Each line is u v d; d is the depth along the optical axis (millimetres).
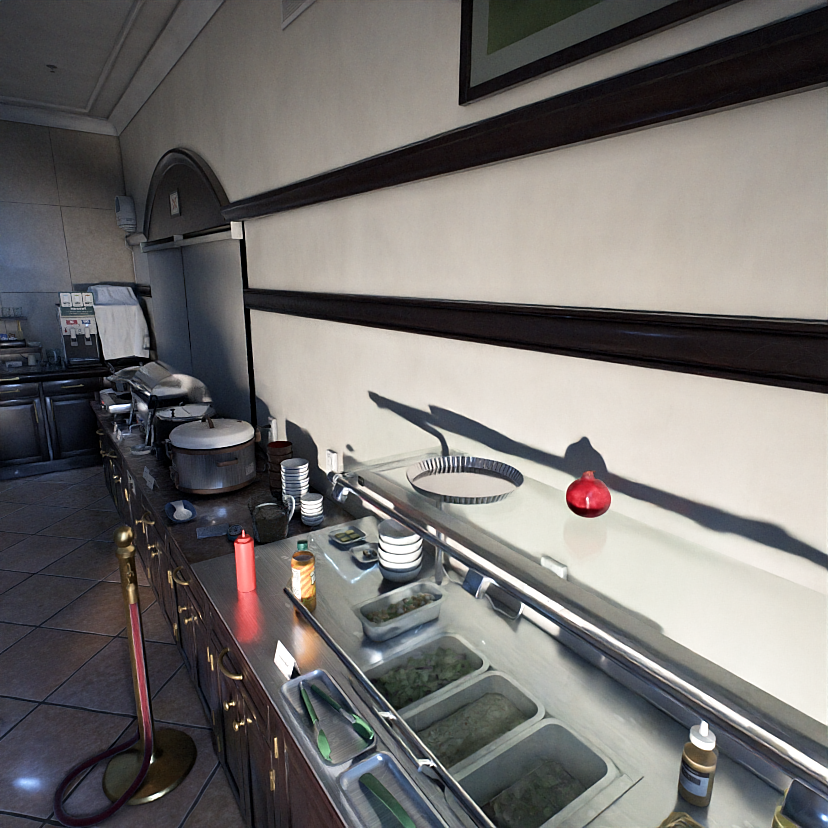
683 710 1183
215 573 1769
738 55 886
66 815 1876
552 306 1325
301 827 1298
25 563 3533
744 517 1025
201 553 2019
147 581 3329
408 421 1906
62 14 3199
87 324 5074
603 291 1205
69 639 2803
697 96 963
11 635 2835
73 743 2188
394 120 1744
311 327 2446
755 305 963
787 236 911
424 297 1737
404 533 1764
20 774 2057
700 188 1012
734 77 906
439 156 1519
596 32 1128
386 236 1866
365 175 1832
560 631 1447
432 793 1021
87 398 5132
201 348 3952
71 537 3881
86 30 3398
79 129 5259
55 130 5170
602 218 1184
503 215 1416
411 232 1748
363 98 1870
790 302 919
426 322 1706
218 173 3190
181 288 4191
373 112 1832
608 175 1159
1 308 5210
